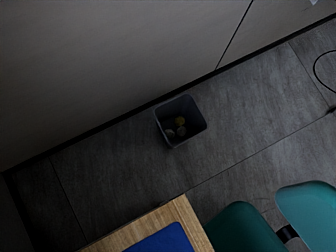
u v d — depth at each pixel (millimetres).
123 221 1568
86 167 1611
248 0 1089
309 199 856
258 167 1684
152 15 865
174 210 882
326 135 1755
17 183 1567
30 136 1258
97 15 742
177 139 1677
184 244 861
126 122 1680
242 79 1788
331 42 1888
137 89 1375
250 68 1807
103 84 1138
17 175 1576
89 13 720
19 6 596
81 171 1605
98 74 1041
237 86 1776
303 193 866
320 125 1765
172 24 973
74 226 1545
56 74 903
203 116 1450
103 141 1648
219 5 1013
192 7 936
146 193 1607
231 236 1150
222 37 1300
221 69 1723
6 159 1371
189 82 1690
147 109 1705
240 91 1771
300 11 1501
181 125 1678
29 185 1570
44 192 1568
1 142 1167
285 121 1754
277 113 1760
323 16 1807
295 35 1842
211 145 1690
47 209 1552
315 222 897
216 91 1760
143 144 1661
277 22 1482
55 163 1603
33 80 871
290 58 1842
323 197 803
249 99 1765
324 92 1812
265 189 1661
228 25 1211
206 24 1100
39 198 1560
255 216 1174
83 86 1069
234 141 1705
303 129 1752
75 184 1589
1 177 1481
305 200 875
